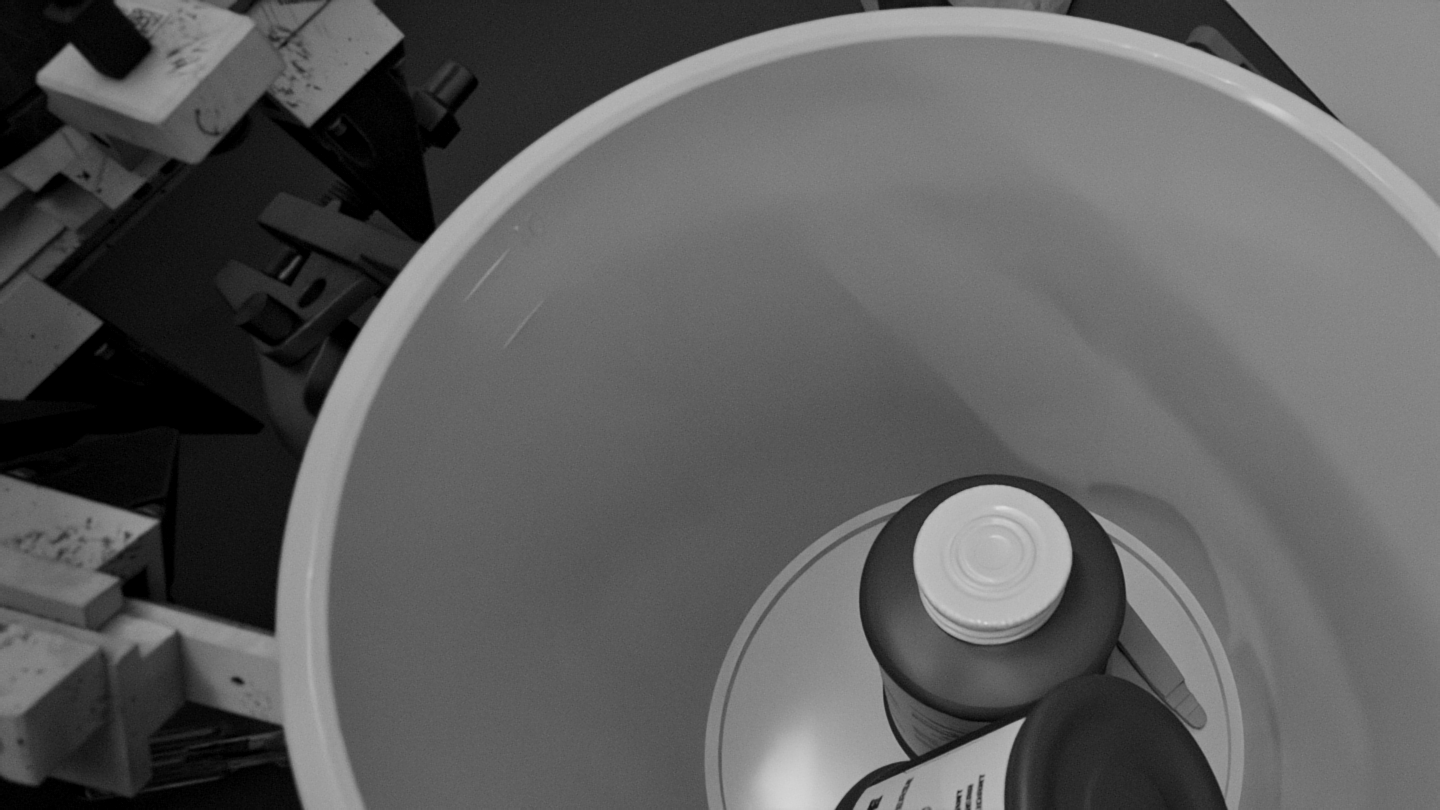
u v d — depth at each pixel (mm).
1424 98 552
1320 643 380
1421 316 290
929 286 387
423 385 266
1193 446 418
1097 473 472
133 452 292
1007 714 361
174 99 264
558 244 292
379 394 252
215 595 480
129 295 542
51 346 320
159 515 264
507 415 298
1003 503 367
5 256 314
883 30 301
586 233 298
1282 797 391
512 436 302
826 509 477
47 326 319
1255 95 295
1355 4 562
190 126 269
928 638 367
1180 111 309
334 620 230
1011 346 416
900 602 374
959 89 318
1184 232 343
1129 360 403
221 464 506
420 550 267
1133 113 316
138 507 266
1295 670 403
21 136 300
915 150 335
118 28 260
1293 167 301
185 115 267
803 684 467
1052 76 312
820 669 470
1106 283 376
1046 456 475
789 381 401
